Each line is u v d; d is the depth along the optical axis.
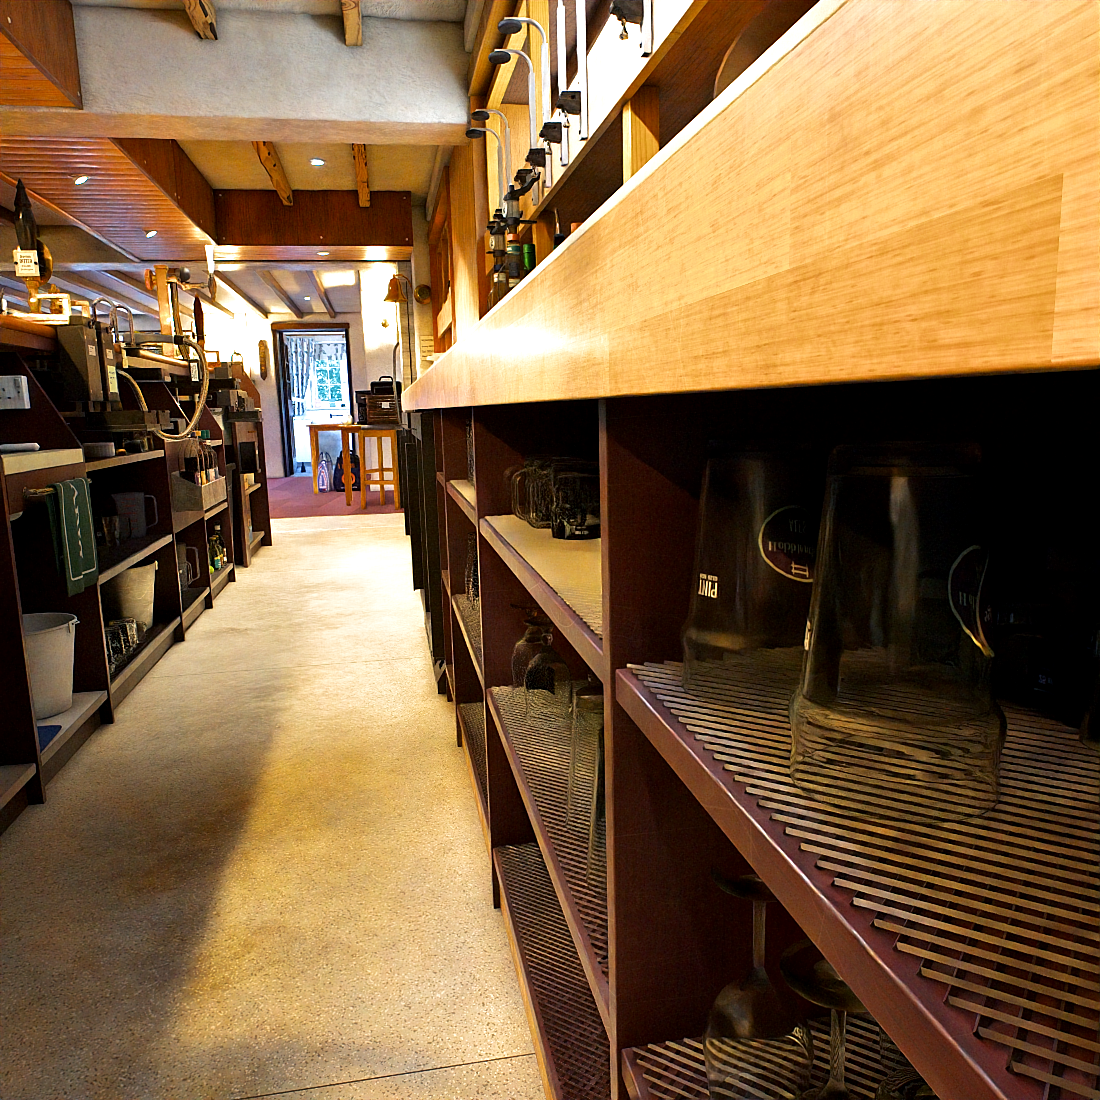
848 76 0.207
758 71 0.253
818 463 0.604
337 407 15.015
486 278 3.292
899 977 0.273
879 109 0.195
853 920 0.303
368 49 3.121
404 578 4.666
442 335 5.884
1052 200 0.147
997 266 0.161
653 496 0.587
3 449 2.261
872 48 0.196
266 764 2.236
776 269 0.250
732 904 0.647
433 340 6.142
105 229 4.920
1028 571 0.647
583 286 0.482
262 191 5.433
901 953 0.285
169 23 2.999
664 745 0.497
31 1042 1.259
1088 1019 0.246
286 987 1.364
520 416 1.431
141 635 3.176
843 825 0.371
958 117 0.169
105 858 1.780
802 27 0.226
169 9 2.993
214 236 5.336
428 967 1.403
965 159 0.168
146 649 2.983
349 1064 1.199
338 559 5.328
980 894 0.312
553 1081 1.003
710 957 0.651
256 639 3.484
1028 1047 0.237
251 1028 1.275
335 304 11.316
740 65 0.306
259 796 2.050
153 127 3.176
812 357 0.232
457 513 2.215
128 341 3.021
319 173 5.111
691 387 0.324
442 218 5.211
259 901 1.607
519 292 0.698
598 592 0.828
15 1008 1.333
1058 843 0.351
